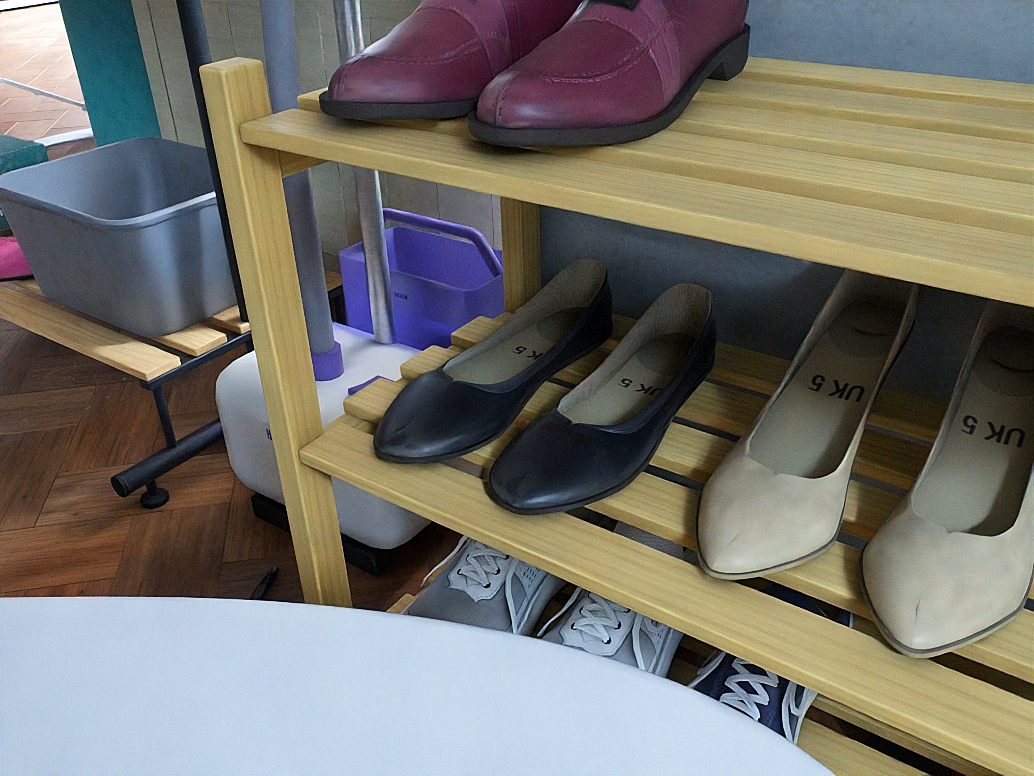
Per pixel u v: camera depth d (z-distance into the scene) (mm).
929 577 478
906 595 471
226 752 313
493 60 543
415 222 1093
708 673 672
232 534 1101
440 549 1066
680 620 494
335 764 309
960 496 541
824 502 535
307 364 626
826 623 486
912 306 603
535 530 558
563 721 322
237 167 539
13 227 1222
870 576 495
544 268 849
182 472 1212
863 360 611
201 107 1060
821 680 455
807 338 611
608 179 424
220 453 1247
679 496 582
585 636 705
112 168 1352
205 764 310
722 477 557
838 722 846
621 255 794
